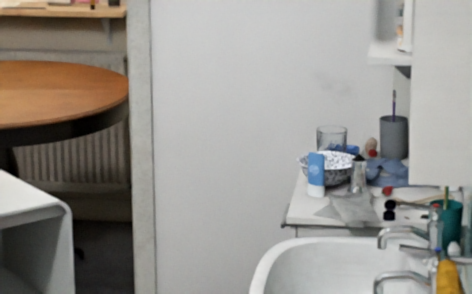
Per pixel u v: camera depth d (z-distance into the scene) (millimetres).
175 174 3751
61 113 4282
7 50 5276
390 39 932
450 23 2176
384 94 3601
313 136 3663
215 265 3813
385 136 3355
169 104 3695
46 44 5322
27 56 5248
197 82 3665
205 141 3711
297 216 2946
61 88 4624
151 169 3741
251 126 3680
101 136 5306
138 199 3772
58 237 3096
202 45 3633
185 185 3756
